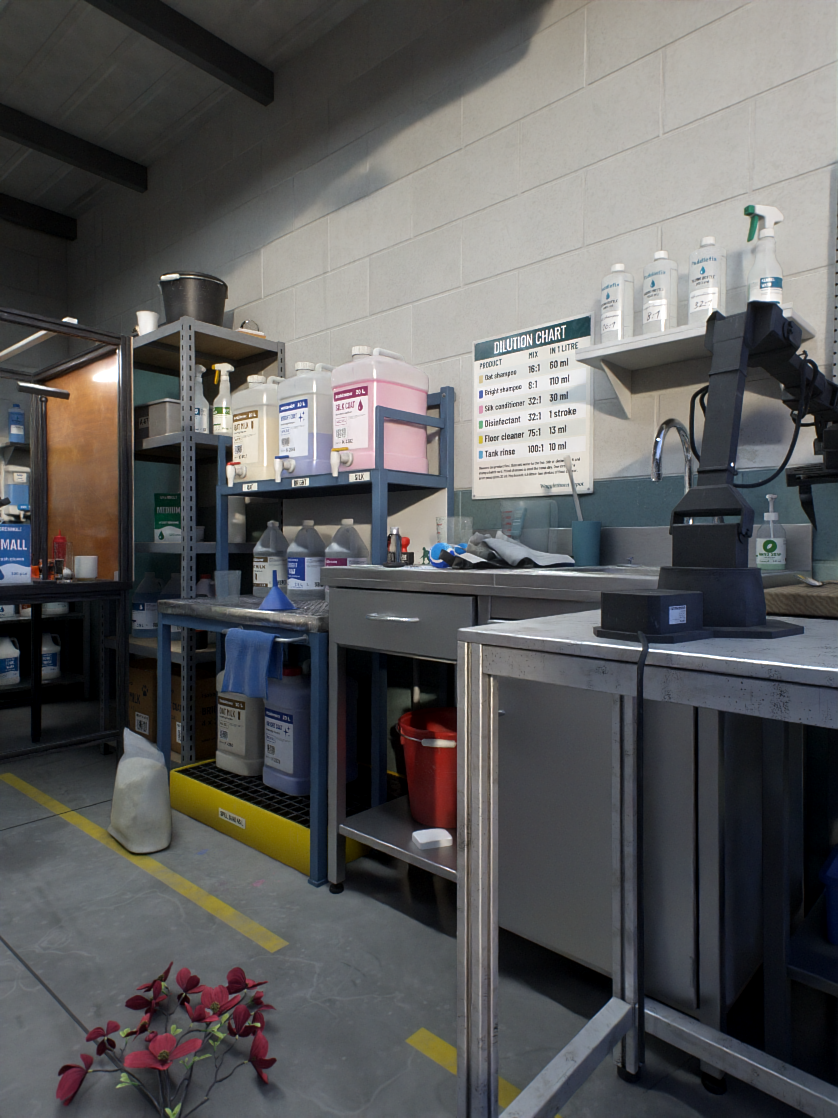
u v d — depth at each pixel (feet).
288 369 9.733
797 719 2.141
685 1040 3.846
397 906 5.971
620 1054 4.093
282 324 9.815
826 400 3.760
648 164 6.240
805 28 5.424
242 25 9.030
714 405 3.145
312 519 9.150
